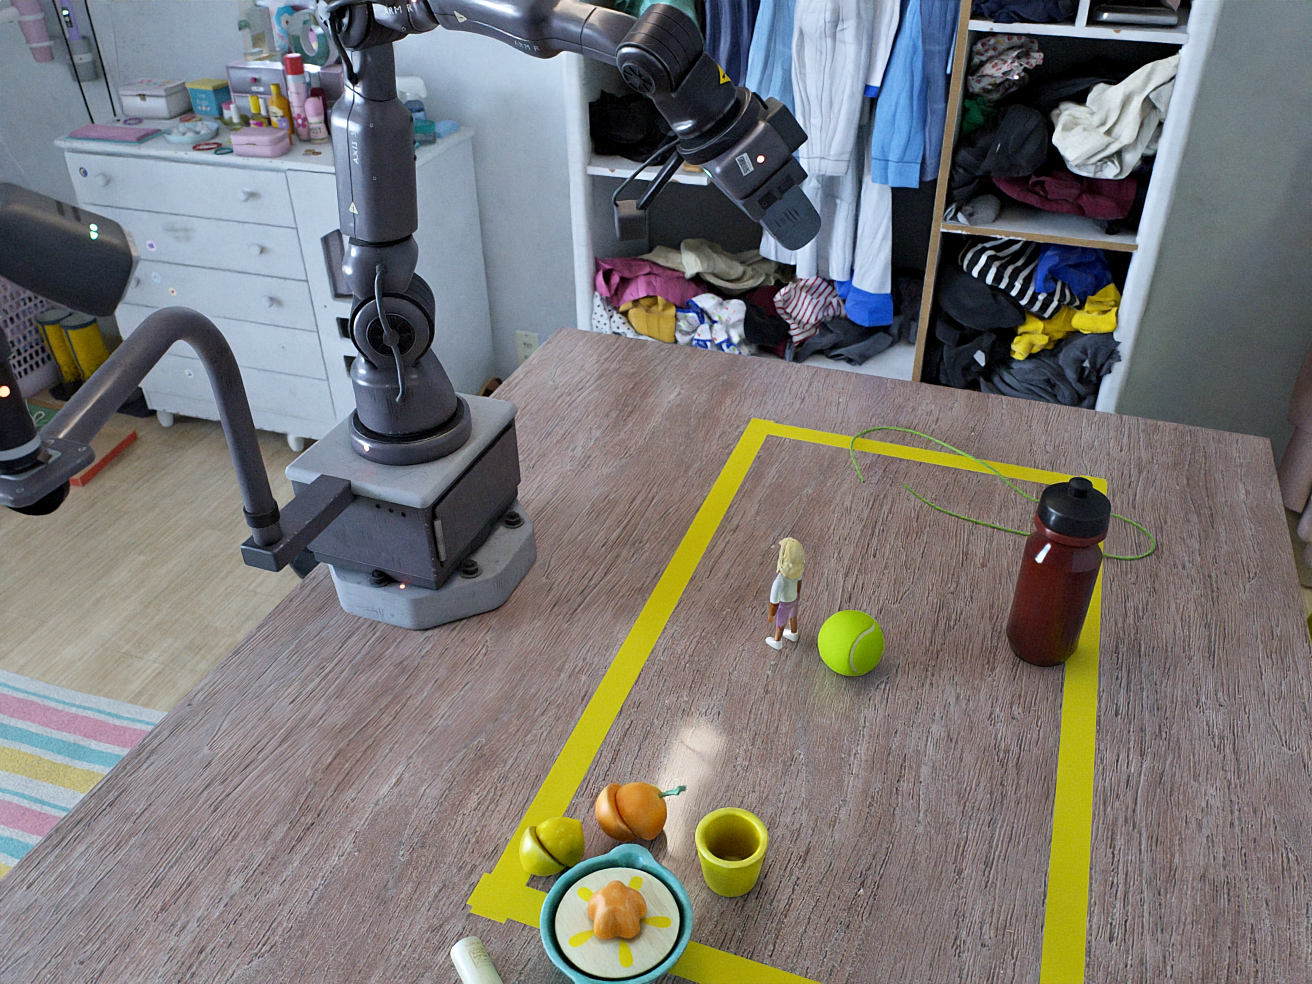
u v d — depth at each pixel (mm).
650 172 2214
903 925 852
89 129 2793
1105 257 2458
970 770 984
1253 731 1019
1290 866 891
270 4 2801
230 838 927
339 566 1164
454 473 1100
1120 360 2092
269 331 2905
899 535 1288
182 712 1053
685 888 883
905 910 863
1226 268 2410
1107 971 815
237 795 966
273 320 2878
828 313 2445
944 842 918
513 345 3172
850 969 820
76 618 2549
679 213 2743
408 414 1082
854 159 2234
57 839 925
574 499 1358
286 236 2710
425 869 900
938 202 2053
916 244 2587
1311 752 995
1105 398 2152
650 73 742
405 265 1017
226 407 905
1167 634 1136
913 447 1454
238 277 2836
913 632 1143
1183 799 952
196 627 2520
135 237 2877
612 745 1014
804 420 1517
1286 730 1019
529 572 1235
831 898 873
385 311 1028
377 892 881
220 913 864
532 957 831
